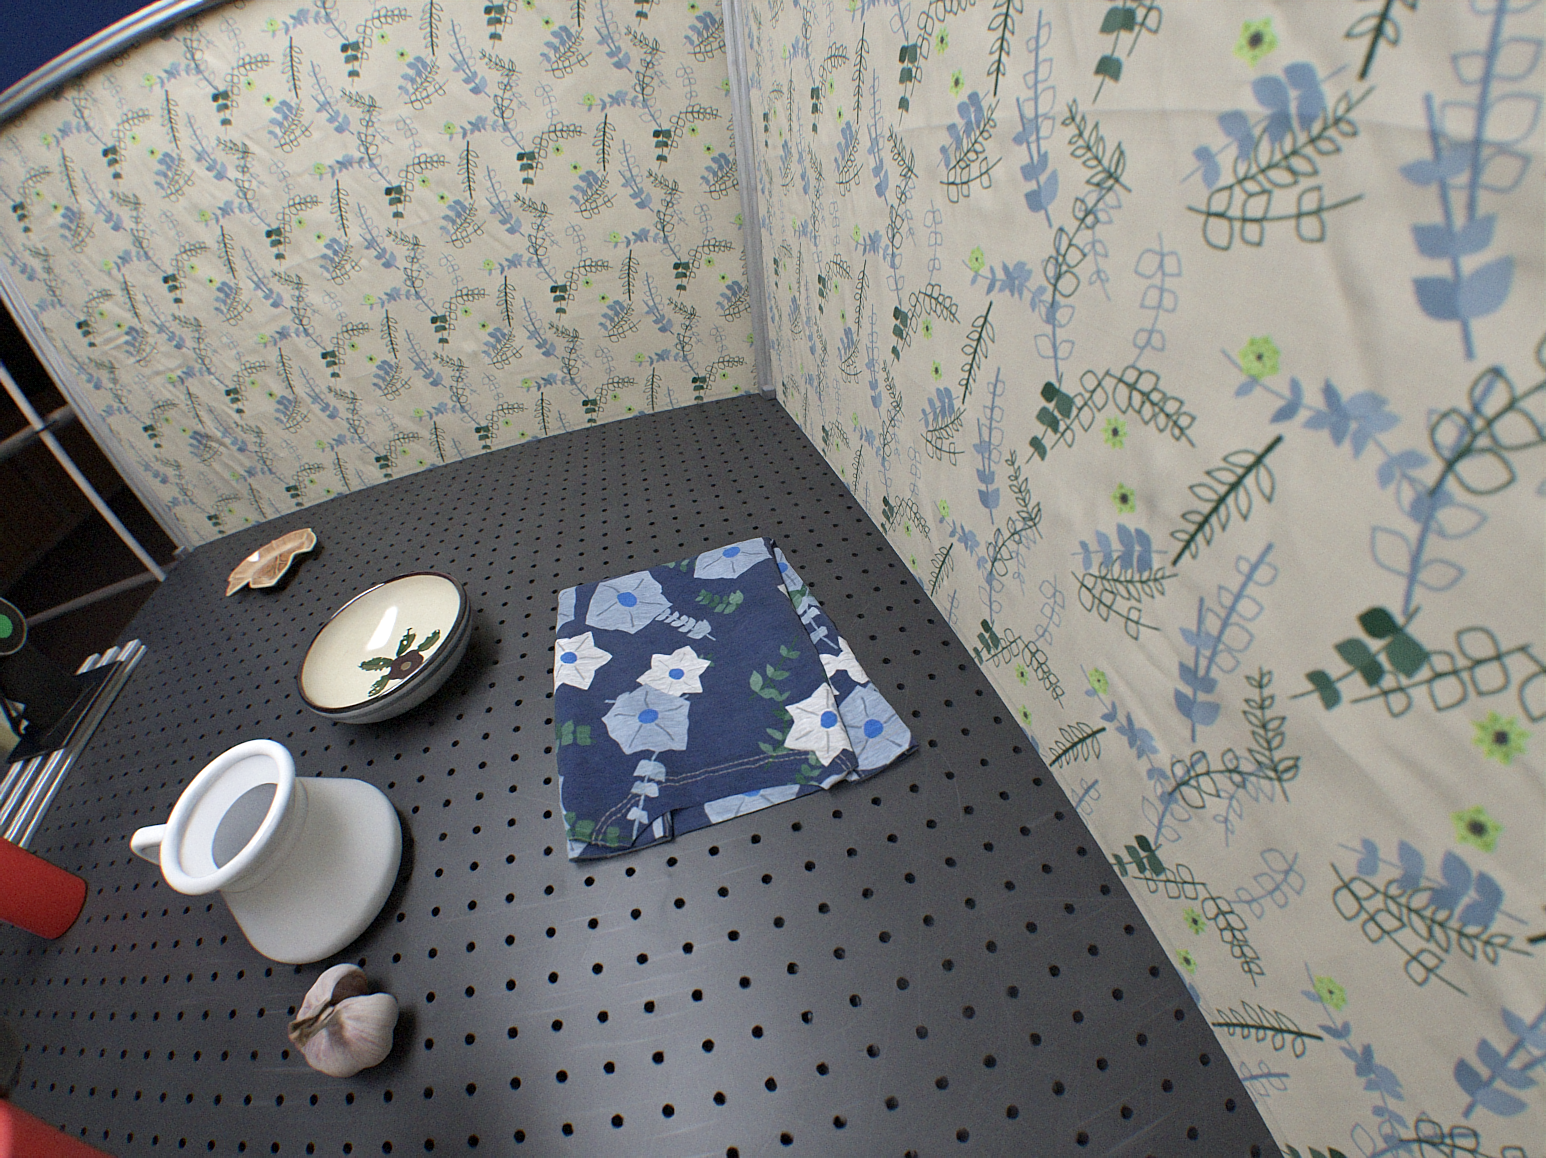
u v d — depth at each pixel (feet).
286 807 0.673
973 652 1.215
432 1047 0.671
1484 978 0.242
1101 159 0.498
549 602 1.478
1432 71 0.169
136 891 0.783
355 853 0.789
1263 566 0.472
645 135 1.656
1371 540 0.349
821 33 0.980
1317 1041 0.414
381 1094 0.588
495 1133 0.569
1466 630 0.275
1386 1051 0.325
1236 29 0.283
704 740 1.087
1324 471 0.380
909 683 1.184
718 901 0.855
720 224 1.975
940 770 1.016
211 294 1.432
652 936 0.812
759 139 1.653
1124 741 0.757
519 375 2.157
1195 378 0.495
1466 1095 0.229
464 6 1.156
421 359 1.957
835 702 1.127
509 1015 0.706
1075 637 0.835
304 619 1.511
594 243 1.886
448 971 0.753
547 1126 0.584
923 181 0.861
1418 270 0.245
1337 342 0.332
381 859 0.828
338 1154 0.506
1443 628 0.295
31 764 0.958
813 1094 0.621
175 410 1.630
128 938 0.699
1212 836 0.595
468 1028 0.685
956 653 1.239
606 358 2.234
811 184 1.355
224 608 1.609
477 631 1.407
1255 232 0.366
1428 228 0.225
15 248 0.917
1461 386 0.243
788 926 0.817
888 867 0.881
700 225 1.957
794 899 0.851
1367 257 0.280
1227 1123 0.491
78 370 1.317
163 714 1.205
